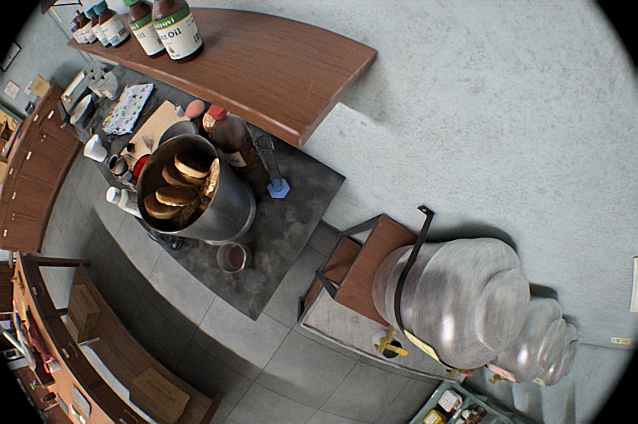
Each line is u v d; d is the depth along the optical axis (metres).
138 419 0.376
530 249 0.296
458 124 0.221
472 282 0.254
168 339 1.108
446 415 0.935
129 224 1.269
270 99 0.160
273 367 1.165
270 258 0.512
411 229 0.644
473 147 0.234
